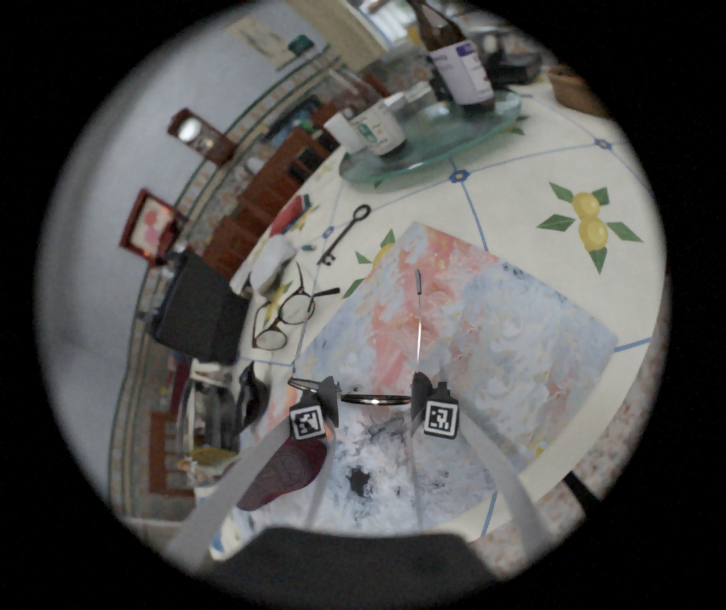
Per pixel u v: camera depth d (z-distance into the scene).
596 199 0.089
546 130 0.141
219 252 0.749
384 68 0.986
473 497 0.087
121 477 0.638
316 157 1.484
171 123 0.823
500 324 0.135
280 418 0.250
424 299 0.192
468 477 0.098
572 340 0.090
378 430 0.163
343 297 0.272
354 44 0.727
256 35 0.652
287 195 1.508
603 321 0.075
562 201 0.120
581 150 0.100
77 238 0.731
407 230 0.244
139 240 1.253
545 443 0.075
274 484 0.141
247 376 0.263
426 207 0.242
